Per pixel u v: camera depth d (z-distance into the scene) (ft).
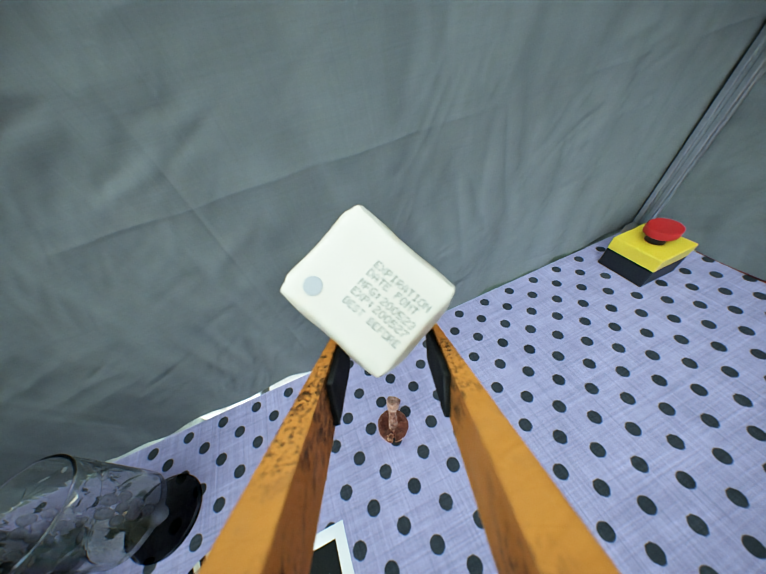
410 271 0.232
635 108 0.942
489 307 1.320
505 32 0.605
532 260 1.377
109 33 0.406
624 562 0.697
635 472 0.812
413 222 0.895
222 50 0.462
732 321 1.066
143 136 0.493
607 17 0.679
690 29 0.801
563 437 0.904
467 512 0.818
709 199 1.221
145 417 1.034
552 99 0.785
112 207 0.561
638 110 0.951
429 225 0.931
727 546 0.685
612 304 1.211
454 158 0.783
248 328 0.940
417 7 0.526
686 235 1.347
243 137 0.556
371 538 0.816
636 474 0.808
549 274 1.395
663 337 1.071
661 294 1.202
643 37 0.749
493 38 0.605
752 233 1.131
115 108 0.455
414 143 0.712
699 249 1.316
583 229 1.362
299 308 0.234
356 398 1.125
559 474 0.840
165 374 0.923
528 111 0.784
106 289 0.658
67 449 0.984
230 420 1.158
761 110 1.000
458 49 0.598
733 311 1.092
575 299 1.264
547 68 0.719
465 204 0.916
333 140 0.624
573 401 0.973
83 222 0.557
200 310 0.816
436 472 0.901
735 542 0.687
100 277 0.635
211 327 0.874
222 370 1.023
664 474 0.797
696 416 0.878
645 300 1.196
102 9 0.390
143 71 0.445
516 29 0.609
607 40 0.724
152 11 0.409
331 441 0.249
